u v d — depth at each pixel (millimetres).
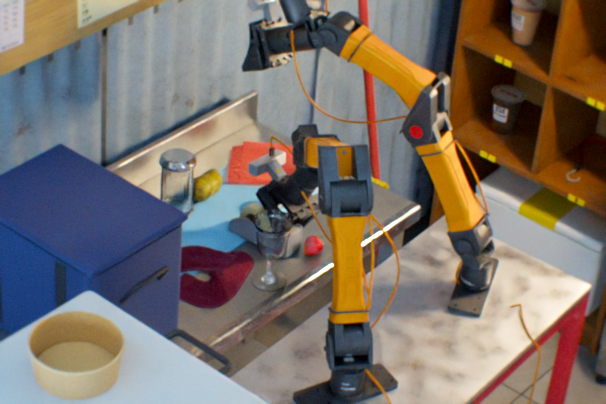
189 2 3452
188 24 3483
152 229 2874
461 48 4251
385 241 3429
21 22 2978
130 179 3441
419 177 4678
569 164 4319
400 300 3218
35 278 2881
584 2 4043
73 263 2779
